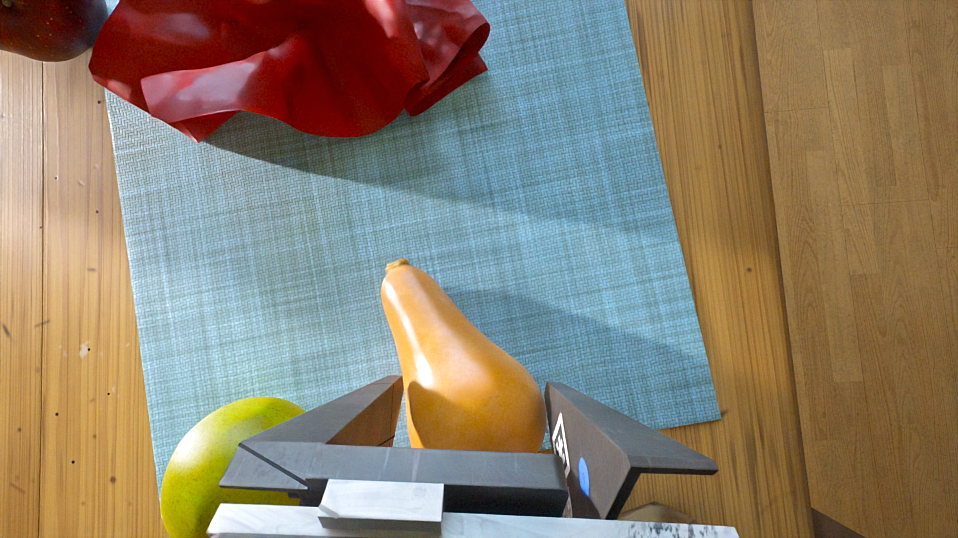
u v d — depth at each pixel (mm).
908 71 974
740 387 222
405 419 228
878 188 960
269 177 241
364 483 76
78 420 239
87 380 240
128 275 243
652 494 221
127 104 249
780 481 218
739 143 230
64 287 244
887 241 952
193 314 238
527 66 238
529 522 76
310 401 232
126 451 236
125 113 248
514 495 78
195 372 236
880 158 964
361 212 237
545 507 81
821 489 924
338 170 240
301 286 236
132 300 242
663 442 97
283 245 238
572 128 234
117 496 235
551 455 82
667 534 75
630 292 227
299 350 234
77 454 238
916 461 919
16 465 239
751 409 221
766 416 220
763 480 218
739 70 233
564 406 145
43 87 253
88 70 253
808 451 931
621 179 231
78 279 244
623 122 233
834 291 950
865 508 918
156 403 236
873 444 925
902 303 941
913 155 961
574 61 237
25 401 241
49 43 216
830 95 979
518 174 234
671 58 235
